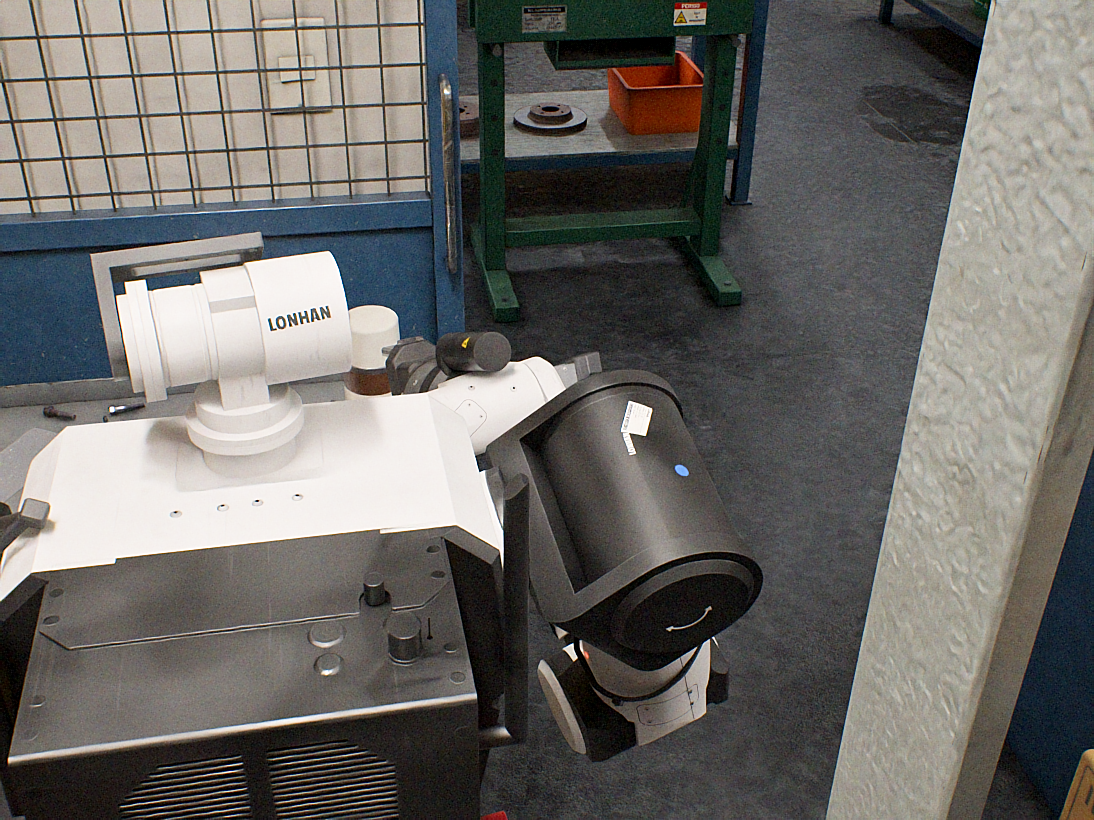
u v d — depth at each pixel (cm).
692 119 421.5
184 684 54.6
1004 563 17.1
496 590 66.2
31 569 60.8
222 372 63.9
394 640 55.2
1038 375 15.8
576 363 116.9
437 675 55.3
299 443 70.5
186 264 66.0
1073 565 195.5
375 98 162.9
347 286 168.8
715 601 67.8
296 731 53.1
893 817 21.5
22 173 153.2
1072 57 14.5
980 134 16.7
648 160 411.8
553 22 327.2
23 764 51.0
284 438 66.8
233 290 63.3
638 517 67.2
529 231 364.0
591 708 88.3
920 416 19.2
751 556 67.1
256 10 154.4
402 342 123.6
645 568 64.9
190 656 56.1
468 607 66.4
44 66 147.0
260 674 55.2
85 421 151.2
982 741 24.1
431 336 175.3
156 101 158.1
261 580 60.3
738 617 71.1
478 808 58.0
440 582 60.4
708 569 65.5
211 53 156.2
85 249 159.4
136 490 66.5
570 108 430.1
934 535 19.1
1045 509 21.0
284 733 53.0
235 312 62.9
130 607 58.6
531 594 71.3
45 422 150.9
